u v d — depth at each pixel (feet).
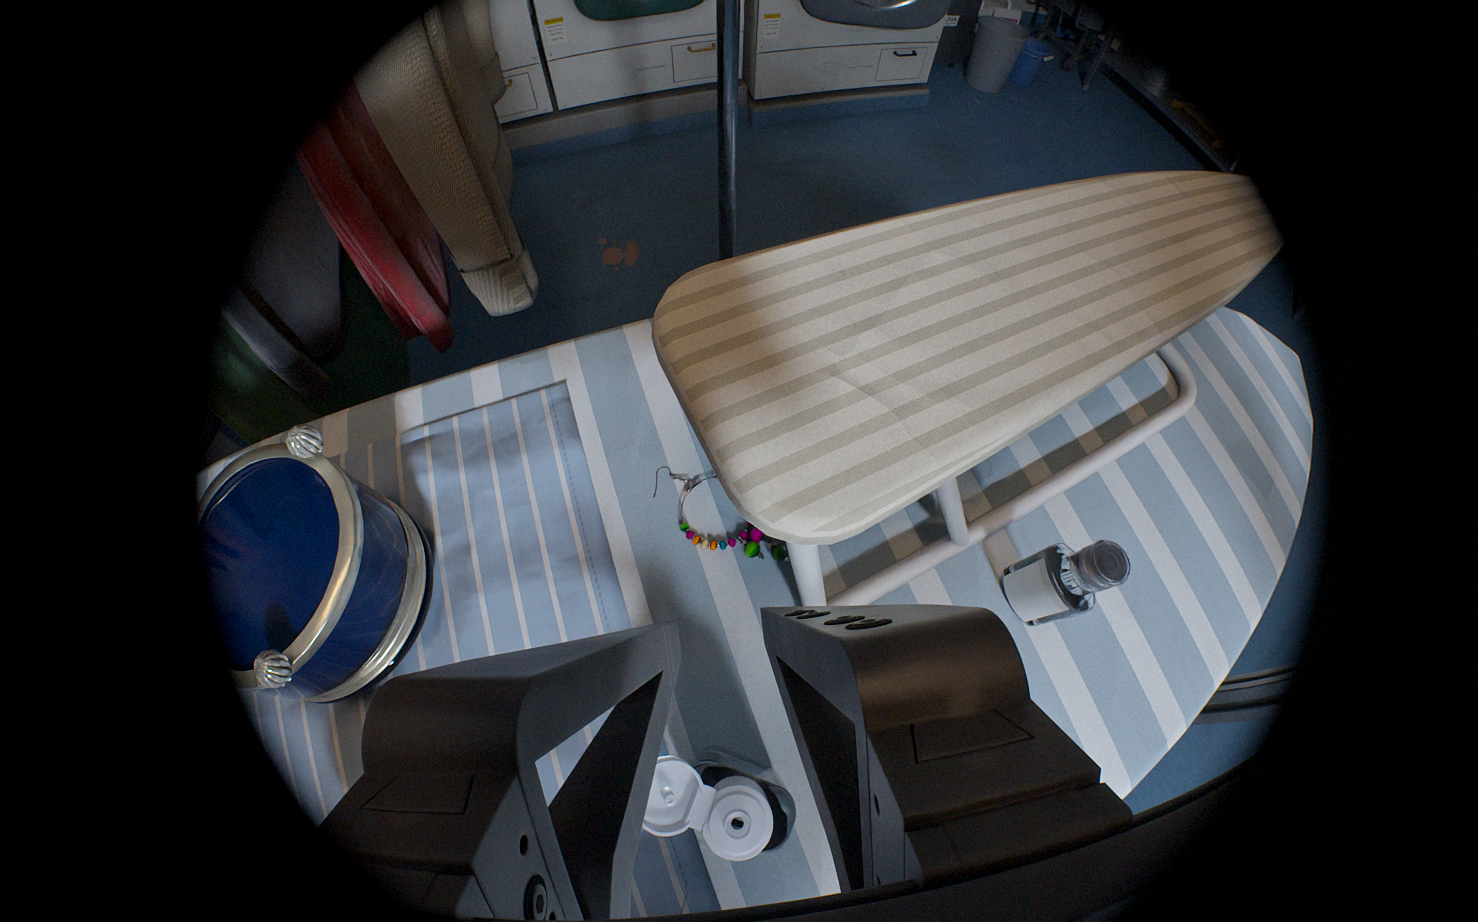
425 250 1.507
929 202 5.754
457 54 1.174
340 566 0.557
